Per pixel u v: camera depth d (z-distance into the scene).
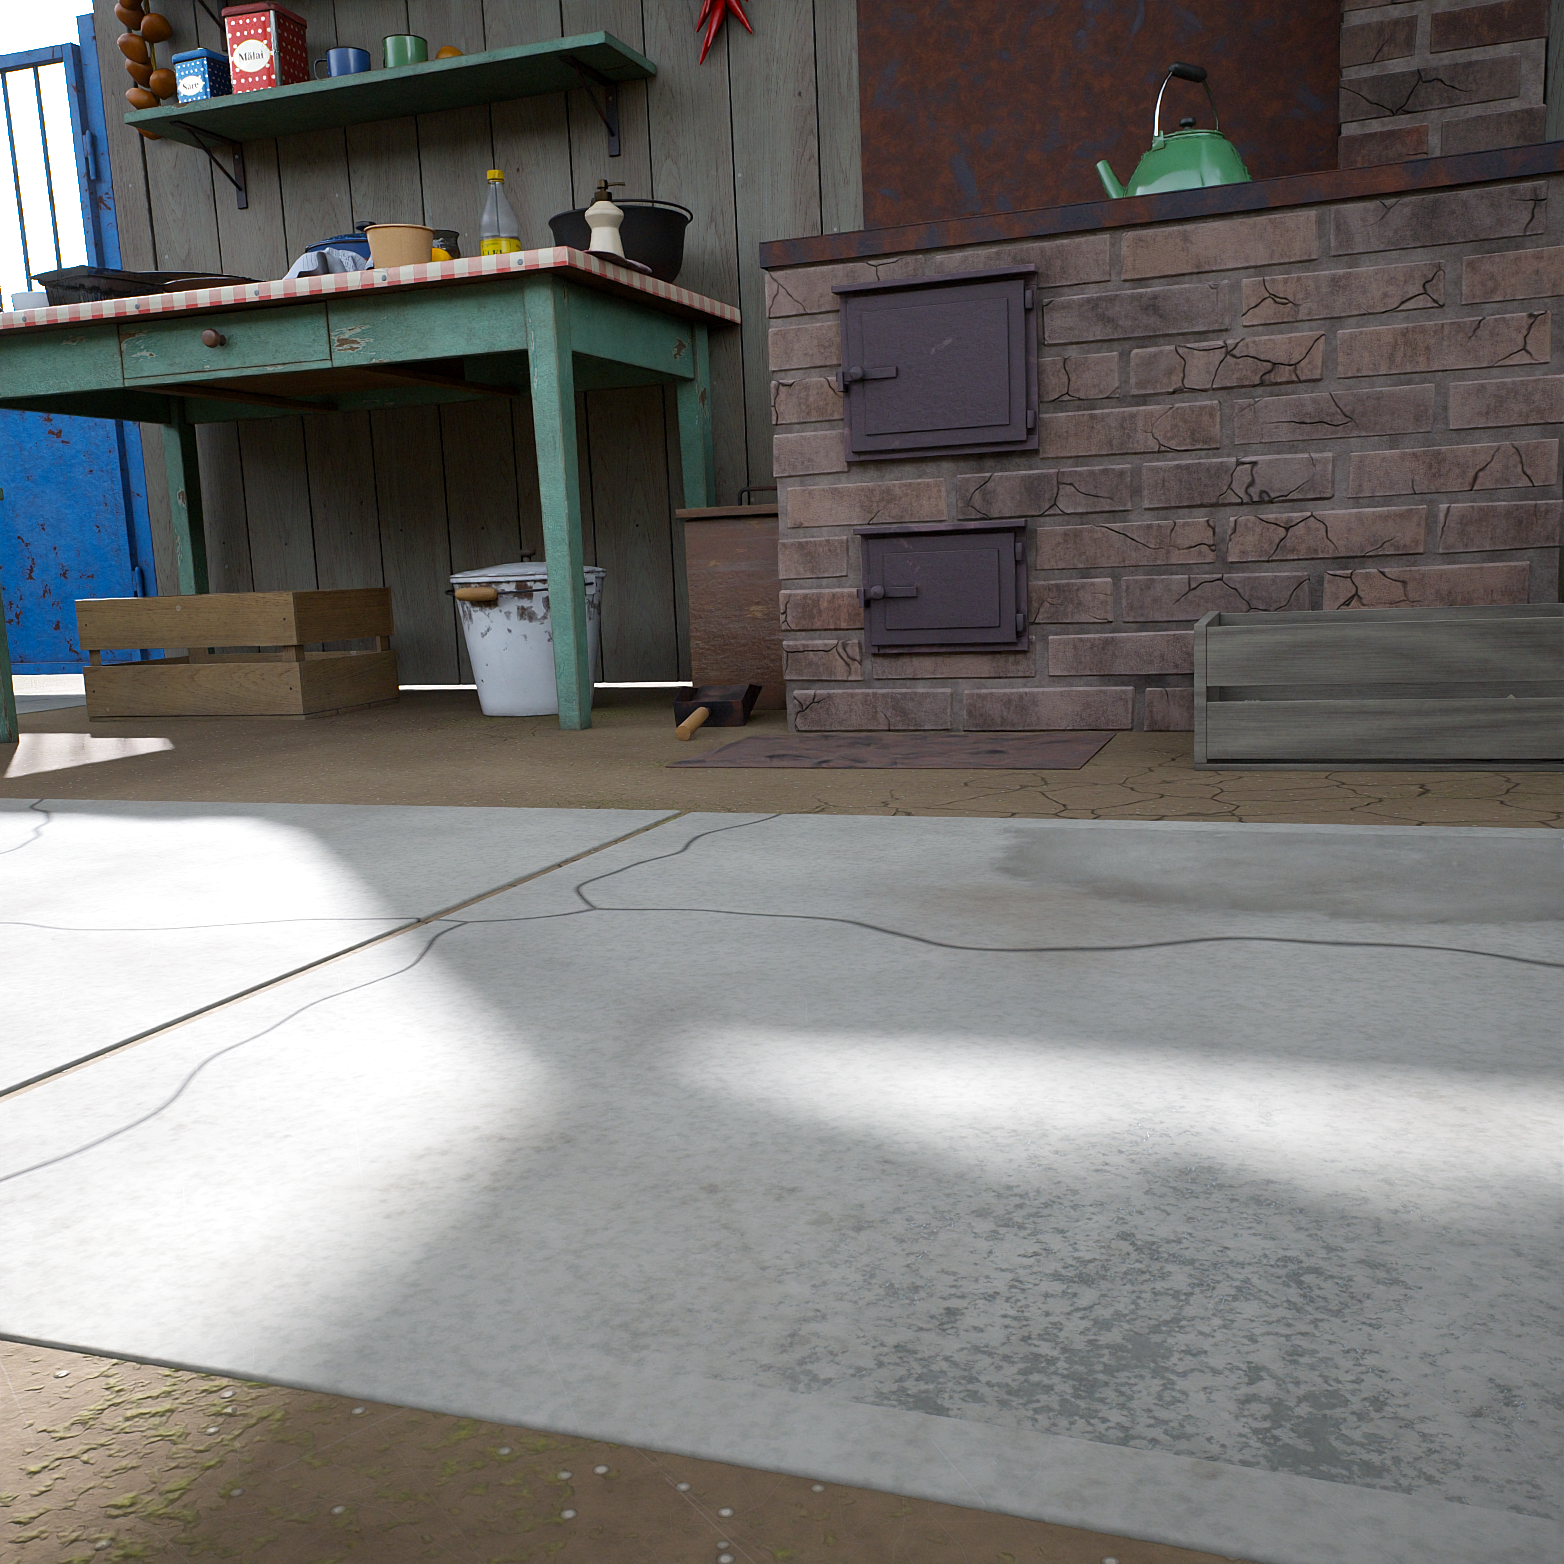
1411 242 1.945
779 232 2.946
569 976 0.993
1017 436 2.127
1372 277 1.965
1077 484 2.130
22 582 3.865
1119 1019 0.854
